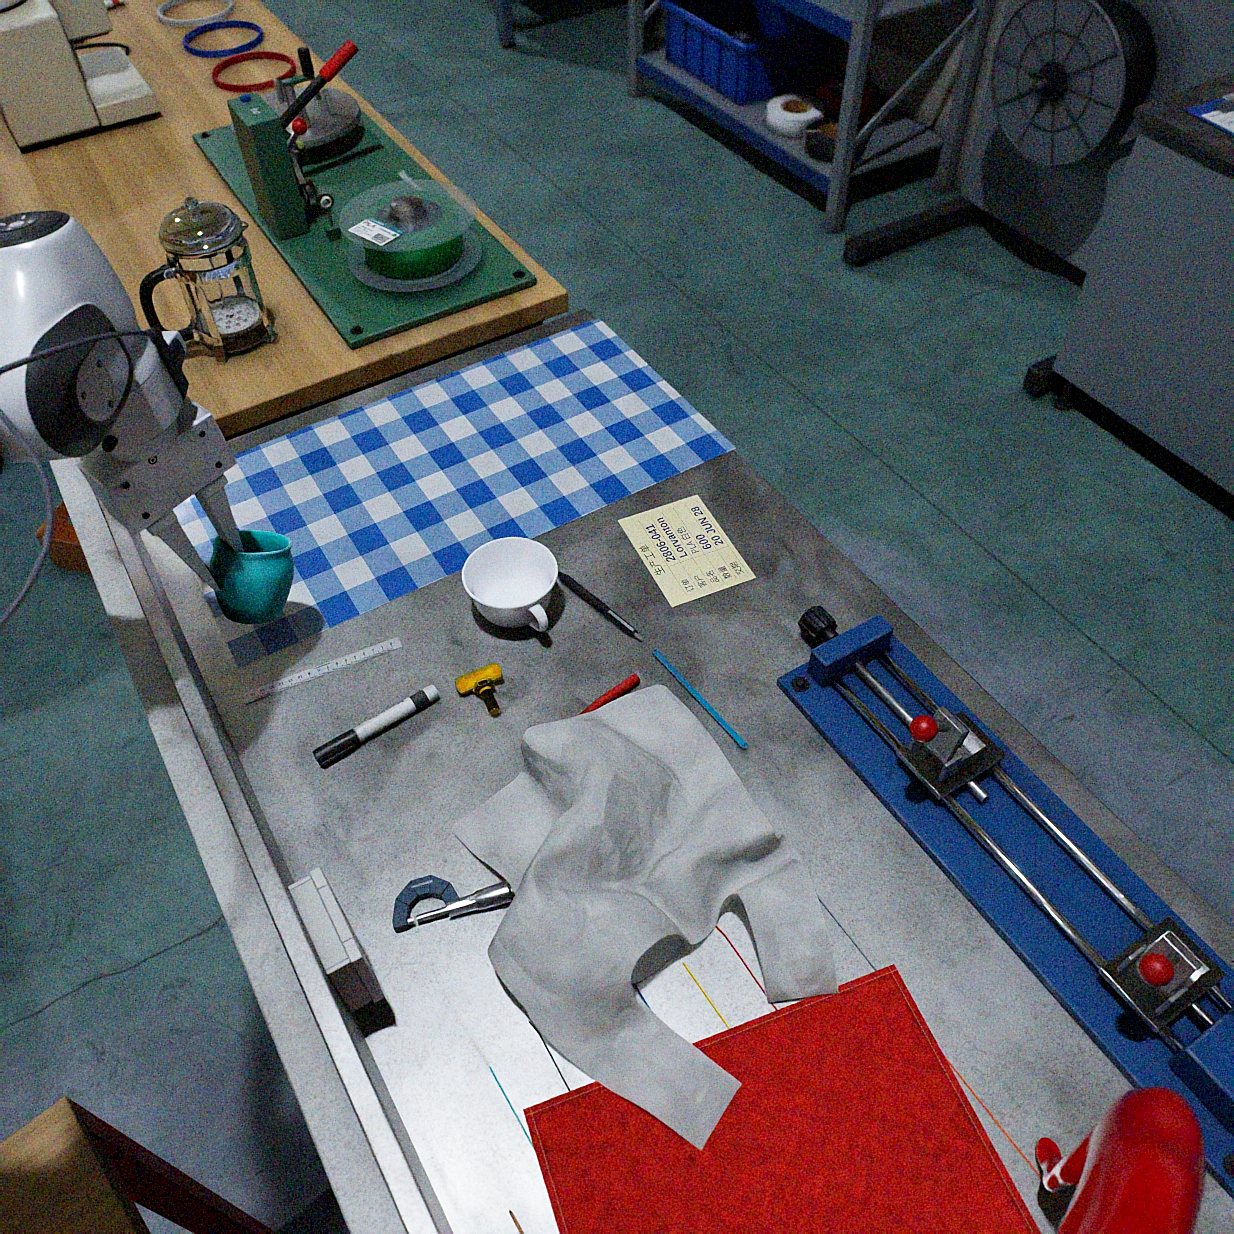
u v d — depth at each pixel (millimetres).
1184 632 2184
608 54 4118
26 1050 1664
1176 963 778
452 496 1256
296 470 1290
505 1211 763
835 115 3379
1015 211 3042
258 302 1416
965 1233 745
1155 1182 584
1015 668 2131
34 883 1853
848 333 2884
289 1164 1552
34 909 1821
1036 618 2215
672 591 1152
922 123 3398
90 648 2201
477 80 3980
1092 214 2822
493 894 907
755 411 2671
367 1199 681
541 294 1532
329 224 1599
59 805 1956
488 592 1143
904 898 917
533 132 3691
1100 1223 575
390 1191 649
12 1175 904
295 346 1459
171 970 1747
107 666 2169
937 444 2579
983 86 3129
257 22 2227
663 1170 776
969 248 3158
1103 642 2171
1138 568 2303
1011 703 2075
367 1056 768
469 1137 796
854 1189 765
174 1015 1698
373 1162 695
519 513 1235
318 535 1217
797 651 1097
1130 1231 564
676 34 3603
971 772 960
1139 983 831
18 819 1937
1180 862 1847
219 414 1365
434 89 3935
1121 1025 831
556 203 3365
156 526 899
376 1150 664
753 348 2845
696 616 1130
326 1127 710
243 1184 1535
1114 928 883
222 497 943
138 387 793
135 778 1992
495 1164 784
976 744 953
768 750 1018
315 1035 750
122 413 795
